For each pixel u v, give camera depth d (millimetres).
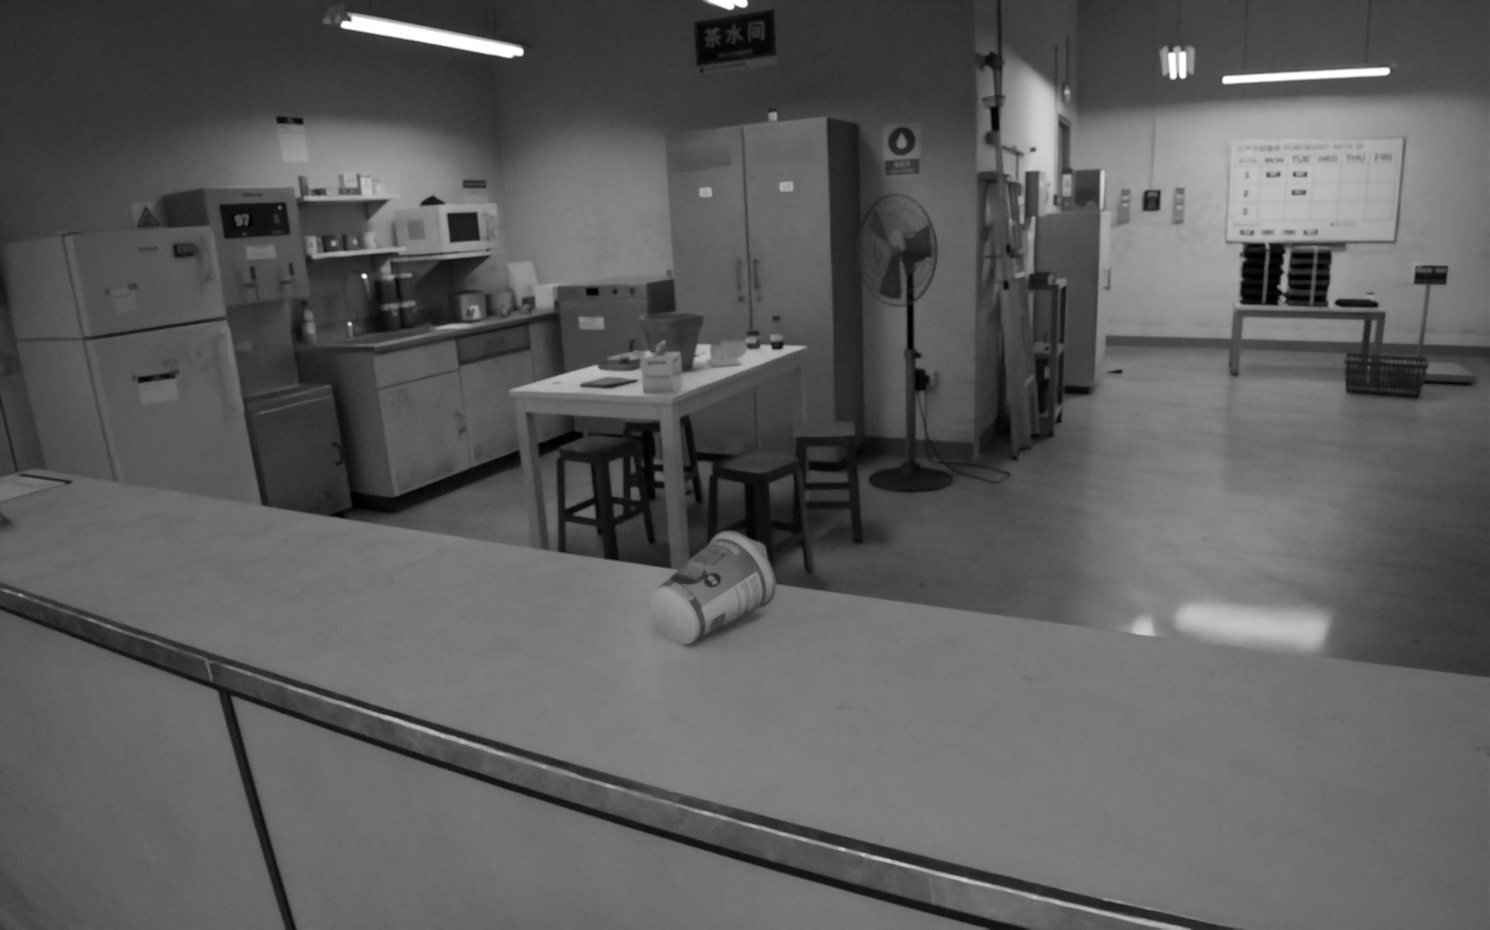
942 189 4456
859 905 600
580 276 5579
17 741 1266
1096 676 777
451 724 756
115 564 1187
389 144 4793
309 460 4084
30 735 1230
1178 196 7896
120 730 1067
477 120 5382
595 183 5350
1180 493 4040
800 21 4537
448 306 5299
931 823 600
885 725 724
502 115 5520
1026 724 711
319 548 1218
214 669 884
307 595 1052
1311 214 7436
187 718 968
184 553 1221
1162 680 762
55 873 1359
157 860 1130
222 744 946
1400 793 583
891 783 647
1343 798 585
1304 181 7392
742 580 892
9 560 1222
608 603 994
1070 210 6294
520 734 737
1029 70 5614
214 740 952
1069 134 7701
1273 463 4421
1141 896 516
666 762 689
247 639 936
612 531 3550
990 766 659
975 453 4804
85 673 1070
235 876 1028
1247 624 2733
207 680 899
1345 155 7194
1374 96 6987
